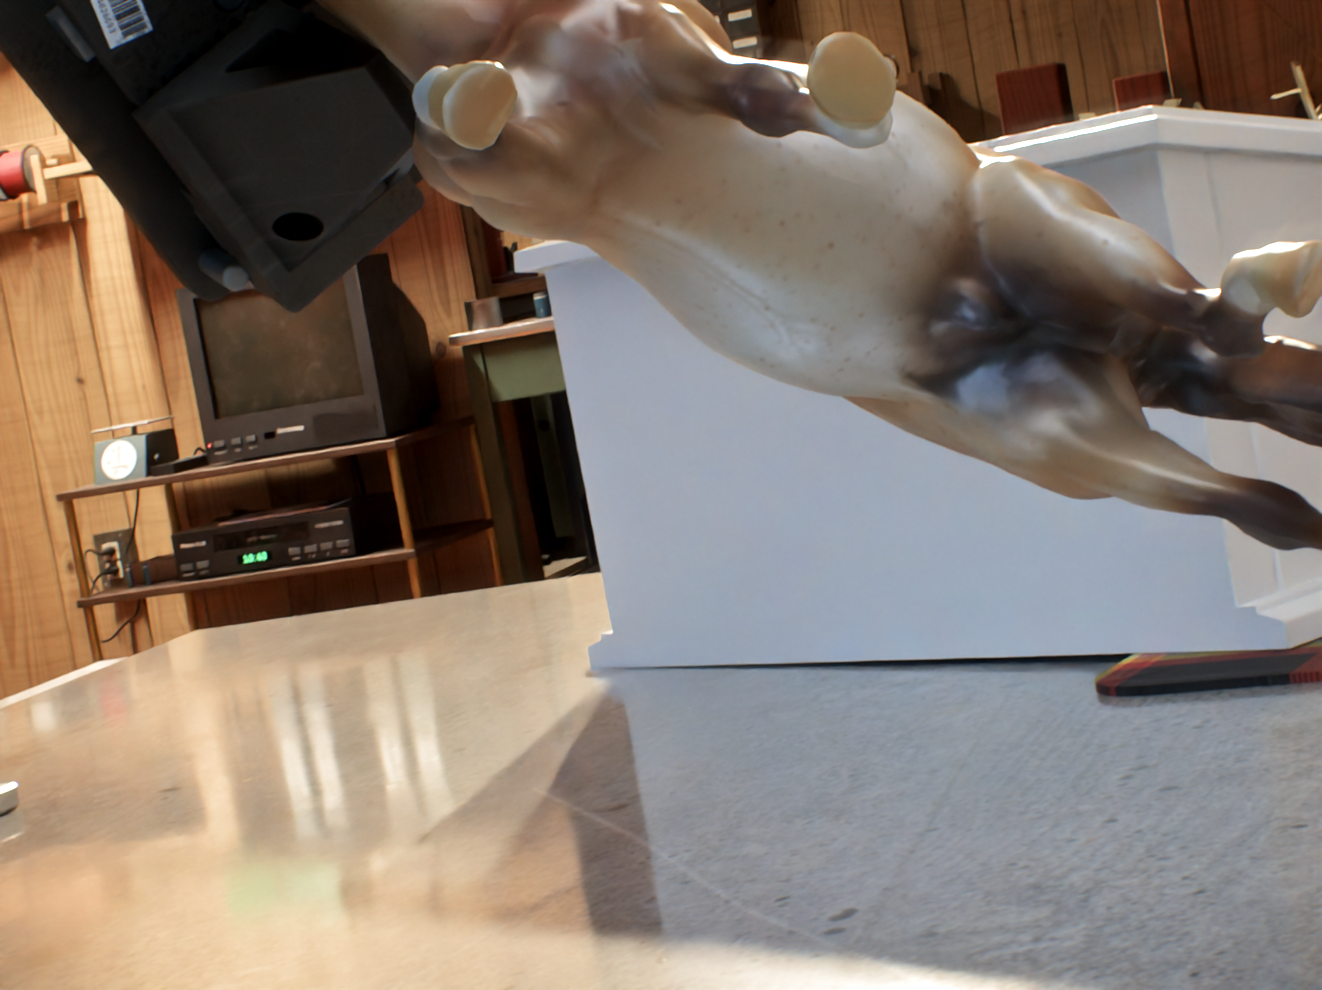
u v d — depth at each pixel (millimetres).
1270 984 526
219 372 5256
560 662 1132
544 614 1302
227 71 487
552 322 5253
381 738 1016
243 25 496
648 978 611
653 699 995
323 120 475
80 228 5755
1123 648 898
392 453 5132
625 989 605
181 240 523
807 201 438
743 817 764
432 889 742
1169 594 880
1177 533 874
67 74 504
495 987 626
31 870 874
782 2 8712
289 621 1466
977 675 926
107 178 513
